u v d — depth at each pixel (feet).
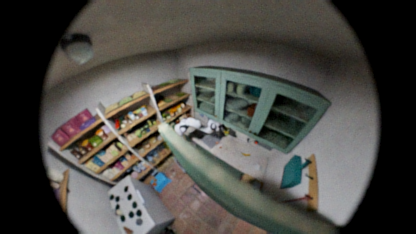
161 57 4.020
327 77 1.239
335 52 0.642
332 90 1.046
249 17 0.789
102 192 2.317
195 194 5.166
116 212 1.806
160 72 4.416
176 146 0.877
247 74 2.059
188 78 4.893
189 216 4.017
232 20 0.967
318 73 1.445
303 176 1.232
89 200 1.347
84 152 1.735
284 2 0.314
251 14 0.699
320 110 1.282
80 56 0.369
